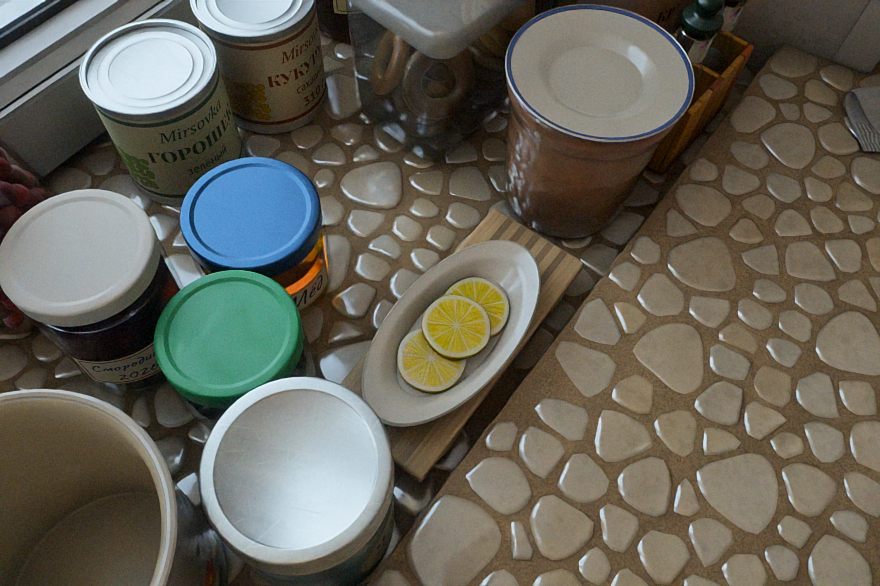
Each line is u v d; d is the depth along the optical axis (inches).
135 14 18.28
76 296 12.97
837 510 14.53
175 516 10.18
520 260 16.48
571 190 16.50
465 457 14.76
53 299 12.93
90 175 19.07
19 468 12.44
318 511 11.27
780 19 20.61
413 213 18.85
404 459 14.68
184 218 15.26
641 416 15.34
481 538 13.96
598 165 15.59
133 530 14.55
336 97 20.64
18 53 16.88
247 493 11.36
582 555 13.92
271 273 15.06
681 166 20.00
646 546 14.01
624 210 19.16
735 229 17.76
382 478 11.54
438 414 14.56
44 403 11.00
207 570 12.43
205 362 13.39
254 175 15.92
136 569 14.20
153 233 13.69
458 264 16.40
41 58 17.07
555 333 17.33
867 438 15.24
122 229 13.70
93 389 16.16
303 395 12.18
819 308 16.76
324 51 21.62
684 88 15.46
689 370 15.86
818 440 15.19
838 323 16.54
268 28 17.35
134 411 15.96
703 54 17.17
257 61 17.75
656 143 15.47
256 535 11.06
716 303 16.71
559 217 17.55
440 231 18.59
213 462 11.53
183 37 17.06
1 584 13.51
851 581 13.80
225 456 11.62
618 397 15.48
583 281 18.04
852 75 20.55
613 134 14.76
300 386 12.22
